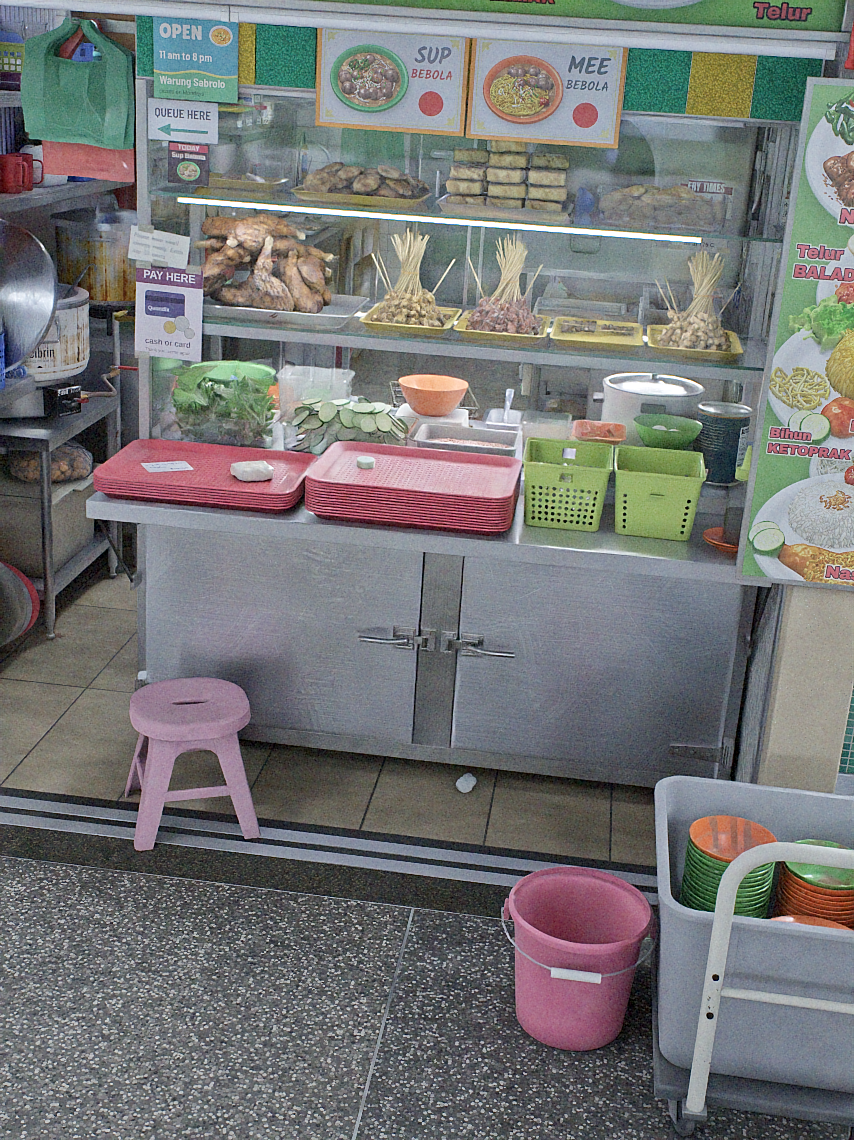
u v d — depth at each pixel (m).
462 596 3.397
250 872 3.219
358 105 3.131
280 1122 2.482
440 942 3.010
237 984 2.835
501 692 3.463
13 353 4.008
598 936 2.856
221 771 3.655
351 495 3.066
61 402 4.295
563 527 3.153
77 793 3.506
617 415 3.525
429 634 3.416
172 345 3.377
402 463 3.299
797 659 2.913
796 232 2.622
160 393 4.987
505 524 3.067
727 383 4.783
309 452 3.481
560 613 3.376
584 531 3.154
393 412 4.029
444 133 3.127
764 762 3.014
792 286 2.654
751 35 2.675
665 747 3.453
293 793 3.570
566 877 2.841
